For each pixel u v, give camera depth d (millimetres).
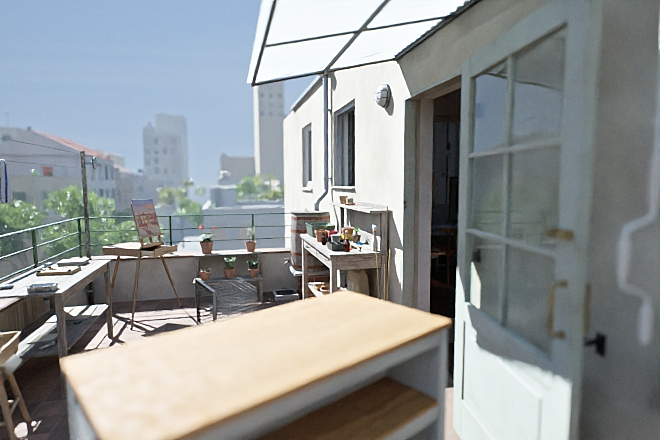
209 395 1078
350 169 5375
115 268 4536
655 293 1341
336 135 5306
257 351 1357
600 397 1553
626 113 1420
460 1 2269
